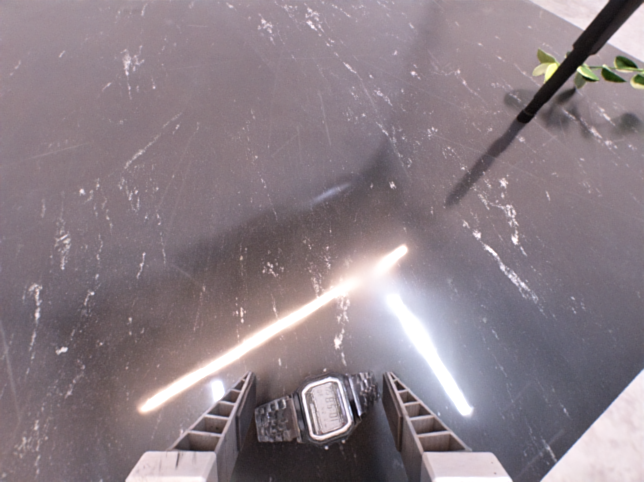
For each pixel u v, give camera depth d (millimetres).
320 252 219
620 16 206
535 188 259
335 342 188
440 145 281
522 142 288
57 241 215
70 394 168
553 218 243
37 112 282
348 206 241
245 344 185
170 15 381
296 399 137
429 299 205
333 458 158
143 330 187
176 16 380
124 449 157
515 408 173
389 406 142
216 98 302
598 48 226
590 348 192
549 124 303
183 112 290
